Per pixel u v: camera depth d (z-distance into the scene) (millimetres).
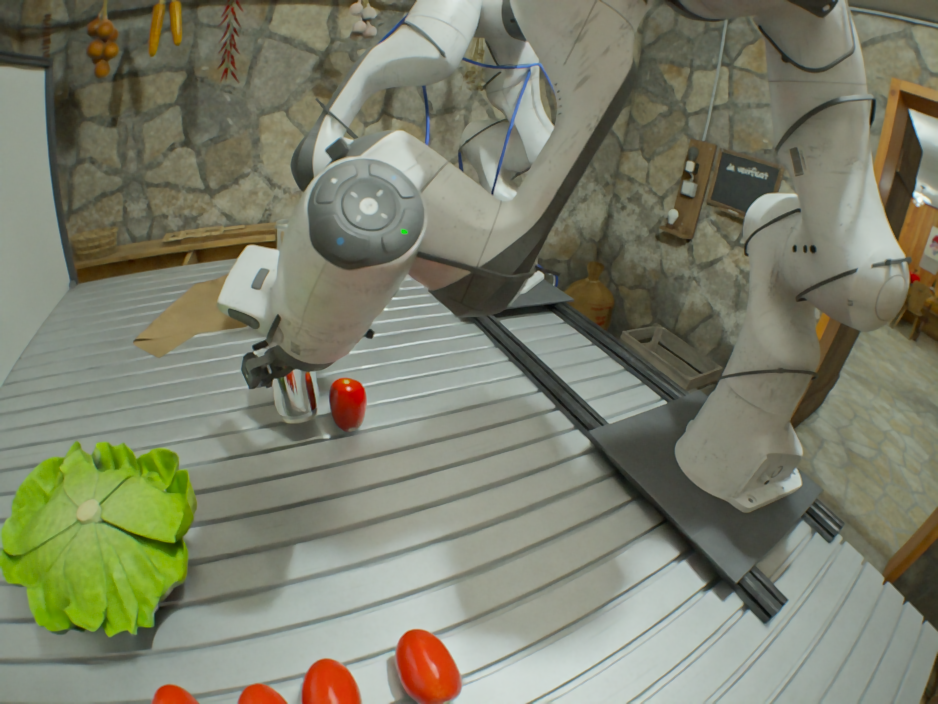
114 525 296
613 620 385
